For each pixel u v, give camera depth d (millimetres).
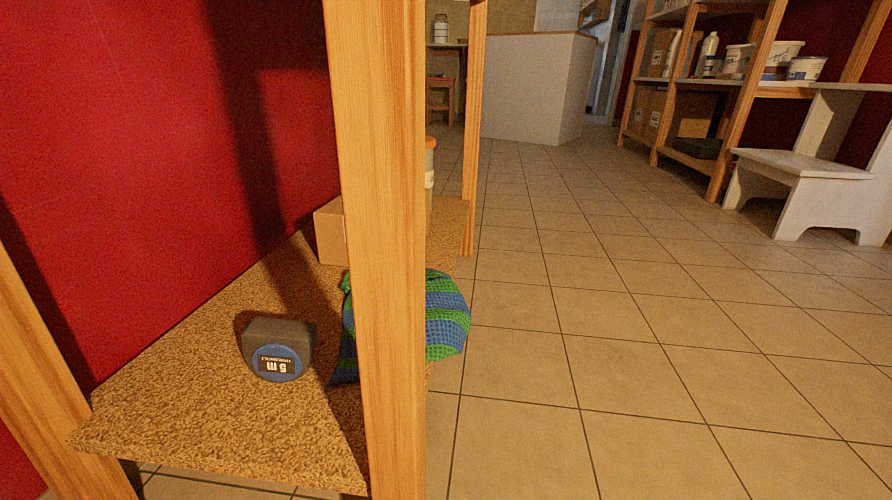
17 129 358
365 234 209
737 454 553
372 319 233
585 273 1048
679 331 818
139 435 360
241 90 666
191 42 551
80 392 367
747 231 1366
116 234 461
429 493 492
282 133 804
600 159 2477
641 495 496
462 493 493
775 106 1864
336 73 175
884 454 559
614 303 913
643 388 666
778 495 500
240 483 498
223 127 629
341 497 485
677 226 1395
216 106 609
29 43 362
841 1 1543
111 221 454
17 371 315
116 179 456
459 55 3984
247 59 675
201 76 574
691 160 1917
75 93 405
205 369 440
